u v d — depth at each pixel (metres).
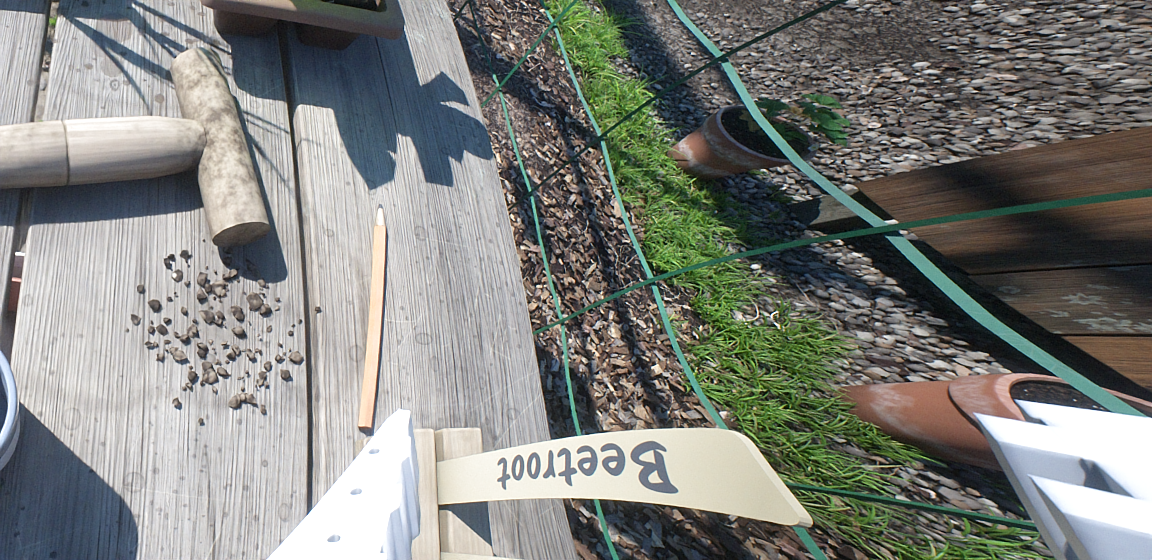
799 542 0.911
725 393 1.011
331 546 0.066
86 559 0.250
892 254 1.186
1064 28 1.535
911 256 0.211
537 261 1.154
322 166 0.350
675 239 1.178
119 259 0.318
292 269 0.319
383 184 0.346
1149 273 0.981
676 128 1.302
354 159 0.353
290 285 0.315
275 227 0.330
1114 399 0.189
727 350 1.076
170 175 0.343
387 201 0.341
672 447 0.136
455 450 0.236
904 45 1.524
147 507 0.262
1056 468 0.054
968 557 0.922
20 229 0.753
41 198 0.333
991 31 1.537
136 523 0.258
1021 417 0.901
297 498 0.264
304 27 0.377
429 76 0.389
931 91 1.429
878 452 0.988
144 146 0.315
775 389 1.041
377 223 0.328
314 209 0.336
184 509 0.262
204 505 0.262
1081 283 1.007
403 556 0.069
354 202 0.339
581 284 1.129
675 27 1.556
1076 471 0.053
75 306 0.306
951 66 1.476
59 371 0.290
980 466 0.964
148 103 0.365
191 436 0.278
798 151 1.158
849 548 0.915
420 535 0.219
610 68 1.435
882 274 1.166
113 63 0.378
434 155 0.358
